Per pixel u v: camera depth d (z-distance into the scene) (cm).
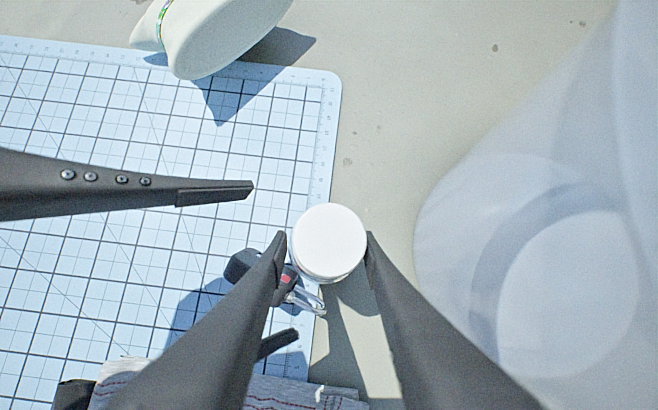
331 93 22.1
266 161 20.9
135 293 18.8
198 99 21.9
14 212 8.1
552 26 24.0
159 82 22.2
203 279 19.0
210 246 19.5
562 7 24.4
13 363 17.8
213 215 19.9
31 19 23.7
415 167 21.1
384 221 20.2
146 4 24.1
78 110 21.6
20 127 21.3
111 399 5.1
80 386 16.7
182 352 6.1
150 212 20.0
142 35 20.5
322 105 21.9
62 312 18.5
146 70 22.5
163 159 20.8
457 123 21.9
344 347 18.4
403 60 23.1
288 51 23.2
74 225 19.7
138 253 19.3
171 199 10.5
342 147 21.4
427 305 7.7
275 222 19.9
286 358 18.0
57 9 23.9
